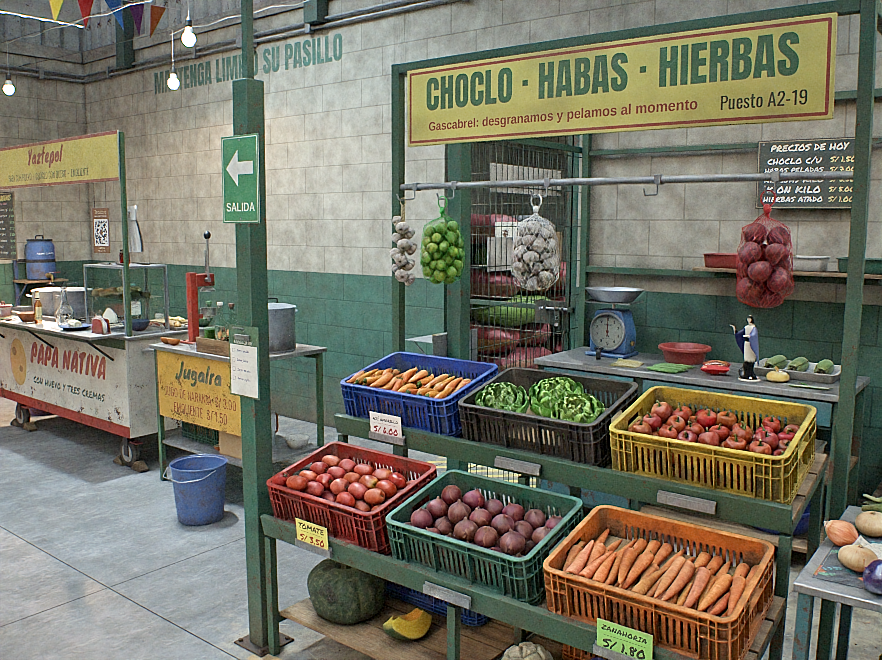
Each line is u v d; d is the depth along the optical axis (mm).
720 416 2405
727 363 3845
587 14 4518
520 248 2768
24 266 7627
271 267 6422
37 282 7430
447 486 2536
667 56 2512
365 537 2531
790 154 3864
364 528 2498
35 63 7528
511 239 4102
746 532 3691
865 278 3525
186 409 4605
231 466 5153
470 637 2696
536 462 2509
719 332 4240
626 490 2333
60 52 7693
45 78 7620
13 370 5868
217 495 4156
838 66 3743
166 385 4709
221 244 6796
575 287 4773
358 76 5642
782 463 2049
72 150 5027
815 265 3674
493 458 2616
